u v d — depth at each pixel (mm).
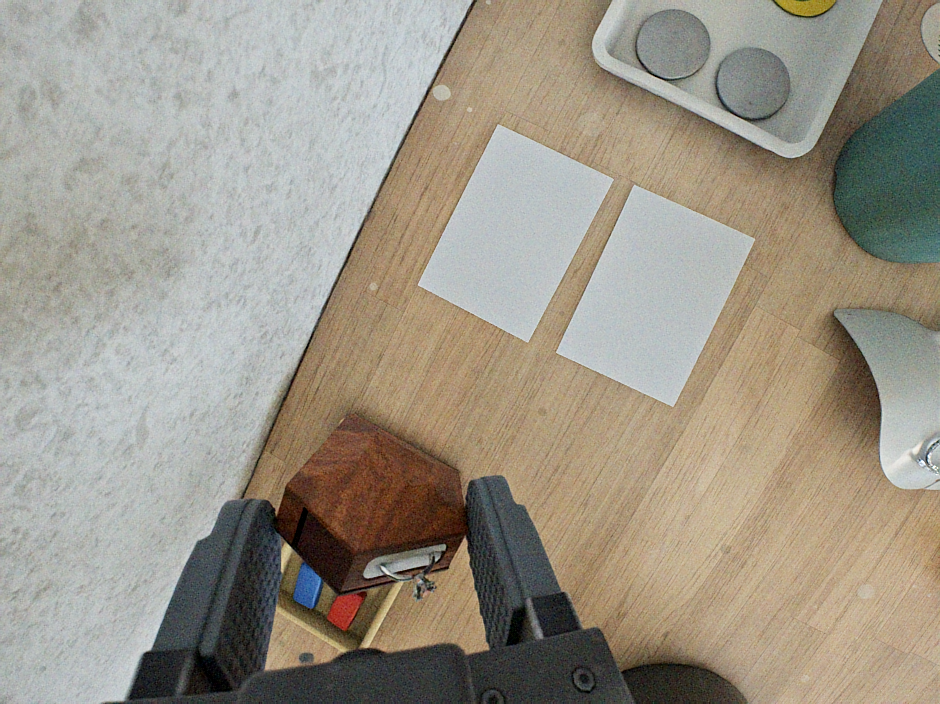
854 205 274
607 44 288
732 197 306
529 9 314
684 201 310
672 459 324
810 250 301
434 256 335
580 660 74
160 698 62
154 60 136
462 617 355
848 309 297
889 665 312
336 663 53
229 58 163
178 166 167
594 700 68
